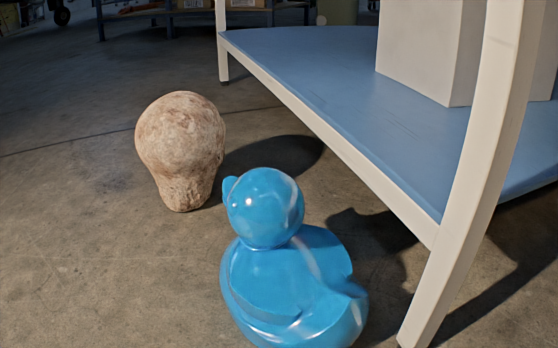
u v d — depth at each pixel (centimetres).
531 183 35.7
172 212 69.7
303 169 83.6
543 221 63.6
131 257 58.4
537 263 53.3
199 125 61.0
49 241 60.7
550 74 62.0
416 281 53.1
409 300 49.9
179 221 67.2
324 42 104.8
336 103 56.7
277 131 102.1
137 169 84.5
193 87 141.0
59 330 43.5
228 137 99.0
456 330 44.1
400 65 66.3
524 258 54.9
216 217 68.3
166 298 51.0
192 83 146.1
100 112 121.1
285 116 111.8
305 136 99.1
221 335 45.6
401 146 43.5
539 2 17.9
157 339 44.5
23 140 103.5
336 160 87.2
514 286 49.6
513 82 20.8
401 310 48.4
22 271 52.9
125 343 43.3
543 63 59.4
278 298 40.4
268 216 40.3
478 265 54.9
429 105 57.1
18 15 1104.2
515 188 34.9
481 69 23.1
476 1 46.8
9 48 414.8
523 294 47.7
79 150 94.6
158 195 74.8
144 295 51.3
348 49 95.9
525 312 44.5
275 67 77.0
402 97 60.1
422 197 33.9
